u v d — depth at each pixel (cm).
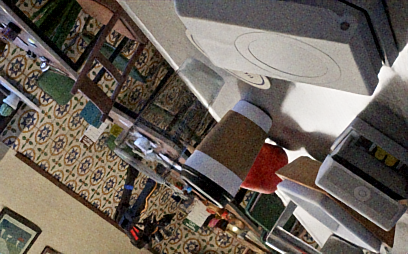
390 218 80.7
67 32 530.6
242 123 101.3
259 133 101.7
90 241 706.0
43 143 608.3
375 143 80.7
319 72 59.7
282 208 503.3
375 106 75.2
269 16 56.3
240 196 691.3
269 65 61.4
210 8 57.8
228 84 101.1
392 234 106.5
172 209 782.1
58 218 659.8
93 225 699.2
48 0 550.3
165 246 802.1
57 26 567.1
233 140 100.7
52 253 669.5
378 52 59.7
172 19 90.5
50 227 657.1
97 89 434.5
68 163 639.6
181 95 712.4
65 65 469.3
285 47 57.7
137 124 502.0
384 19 56.4
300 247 133.0
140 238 600.3
